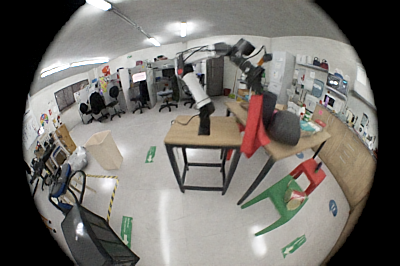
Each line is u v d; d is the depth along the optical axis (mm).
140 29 1404
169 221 718
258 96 392
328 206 437
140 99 2490
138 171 1148
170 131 611
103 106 2325
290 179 539
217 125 658
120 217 651
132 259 291
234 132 593
